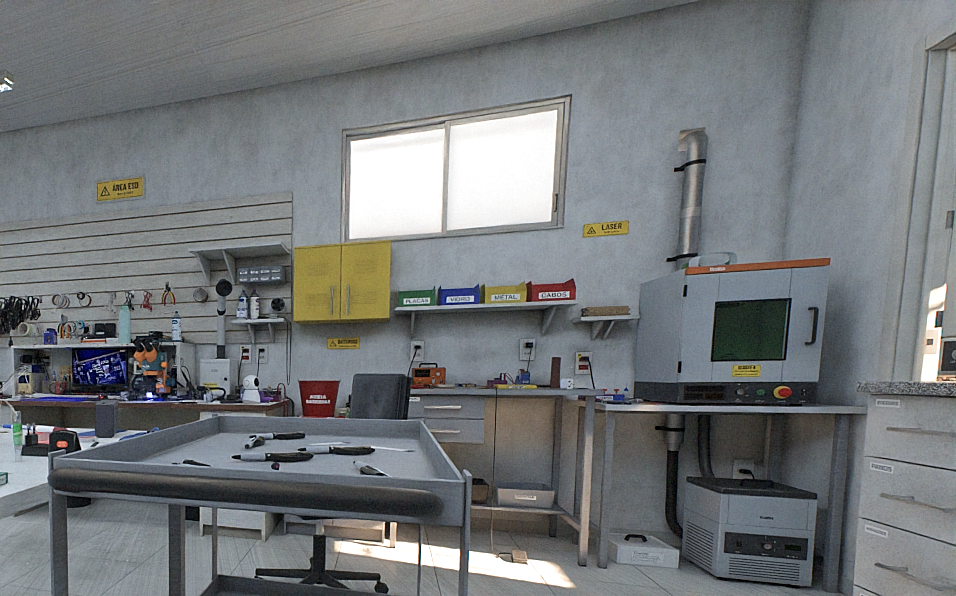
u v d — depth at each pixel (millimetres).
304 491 445
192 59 3260
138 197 3898
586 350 3077
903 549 1450
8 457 892
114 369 3893
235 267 3690
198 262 3773
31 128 4157
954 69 2085
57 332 4177
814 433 2550
